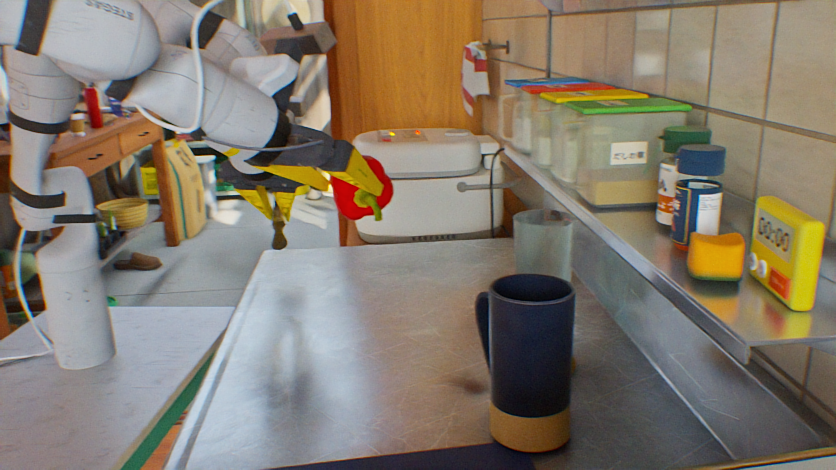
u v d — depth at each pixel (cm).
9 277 263.7
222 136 64.5
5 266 262.2
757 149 58.4
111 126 308.3
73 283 108.4
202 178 443.5
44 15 49.2
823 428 50.4
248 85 65.8
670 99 74.7
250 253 379.1
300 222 437.0
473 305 97.4
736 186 62.1
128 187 527.8
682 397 71.7
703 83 67.2
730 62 62.0
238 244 396.0
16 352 119.2
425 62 194.8
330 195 505.5
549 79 102.2
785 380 56.2
